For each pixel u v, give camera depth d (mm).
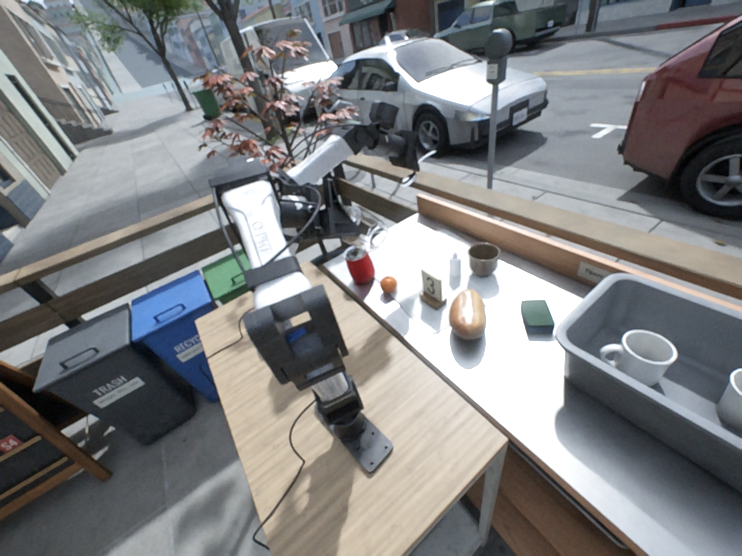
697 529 463
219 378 838
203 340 969
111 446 1711
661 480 514
